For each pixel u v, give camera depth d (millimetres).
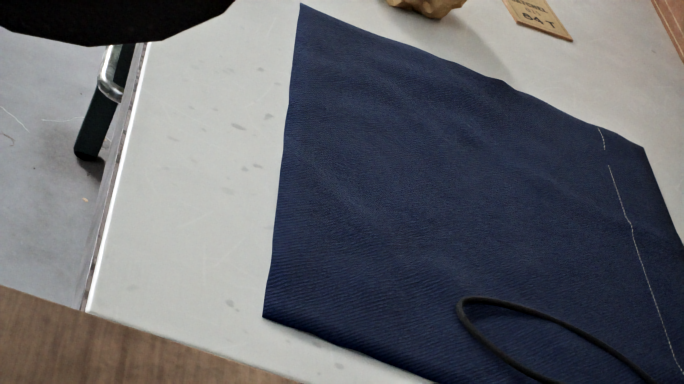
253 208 518
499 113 699
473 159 642
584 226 632
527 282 557
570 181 669
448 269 535
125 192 488
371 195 566
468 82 714
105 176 528
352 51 690
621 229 647
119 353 283
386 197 570
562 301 559
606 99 803
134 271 450
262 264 487
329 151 583
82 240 1851
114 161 507
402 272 519
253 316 457
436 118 662
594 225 639
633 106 814
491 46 794
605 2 984
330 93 635
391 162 601
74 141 2060
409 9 785
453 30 789
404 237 548
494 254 567
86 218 1900
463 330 505
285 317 461
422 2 770
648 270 622
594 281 588
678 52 951
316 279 489
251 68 624
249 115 583
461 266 548
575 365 516
